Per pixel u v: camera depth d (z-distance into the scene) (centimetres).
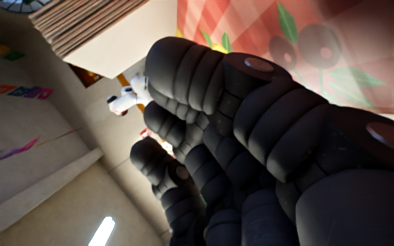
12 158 262.2
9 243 204.6
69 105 425.3
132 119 443.0
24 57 405.3
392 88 5.6
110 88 429.7
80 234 282.7
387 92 5.8
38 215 246.0
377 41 5.2
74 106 426.6
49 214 259.3
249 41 10.7
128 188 461.8
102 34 14.7
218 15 12.1
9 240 206.0
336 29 6.0
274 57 9.6
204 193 9.3
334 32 6.1
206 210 9.6
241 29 10.7
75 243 267.3
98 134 439.2
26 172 267.1
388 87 5.7
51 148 335.8
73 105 426.1
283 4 7.2
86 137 437.3
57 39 14.6
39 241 229.4
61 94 420.9
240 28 10.8
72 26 14.5
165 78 5.1
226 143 7.0
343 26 5.7
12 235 210.7
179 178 11.1
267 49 9.7
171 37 5.3
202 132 8.2
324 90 7.9
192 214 10.1
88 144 439.7
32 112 349.6
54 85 417.3
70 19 14.2
